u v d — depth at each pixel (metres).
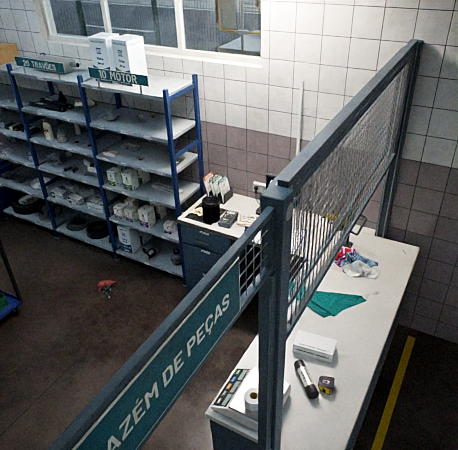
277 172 4.029
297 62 3.453
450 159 3.251
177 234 4.505
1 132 4.984
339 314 3.050
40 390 3.741
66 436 0.840
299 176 1.554
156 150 4.447
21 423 3.504
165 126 4.097
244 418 2.379
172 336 1.060
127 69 3.839
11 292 4.725
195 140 4.193
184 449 3.290
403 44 3.038
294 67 3.484
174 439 3.355
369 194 2.852
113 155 4.355
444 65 2.979
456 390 3.604
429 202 3.481
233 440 2.504
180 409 3.553
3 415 3.566
